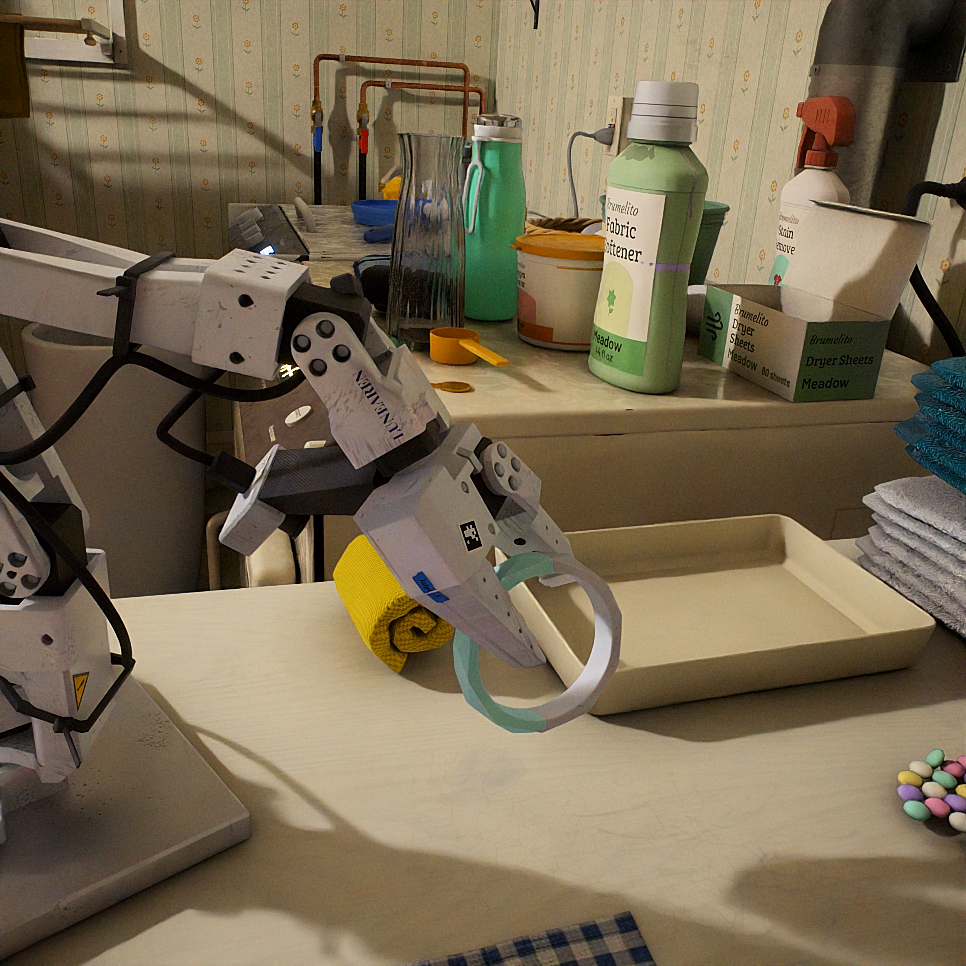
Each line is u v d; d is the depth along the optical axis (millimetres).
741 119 1501
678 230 781
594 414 787
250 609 611
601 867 421
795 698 551
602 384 859
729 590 664
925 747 514
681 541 695
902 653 572
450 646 583
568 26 2179
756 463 851
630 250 808
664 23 1731
